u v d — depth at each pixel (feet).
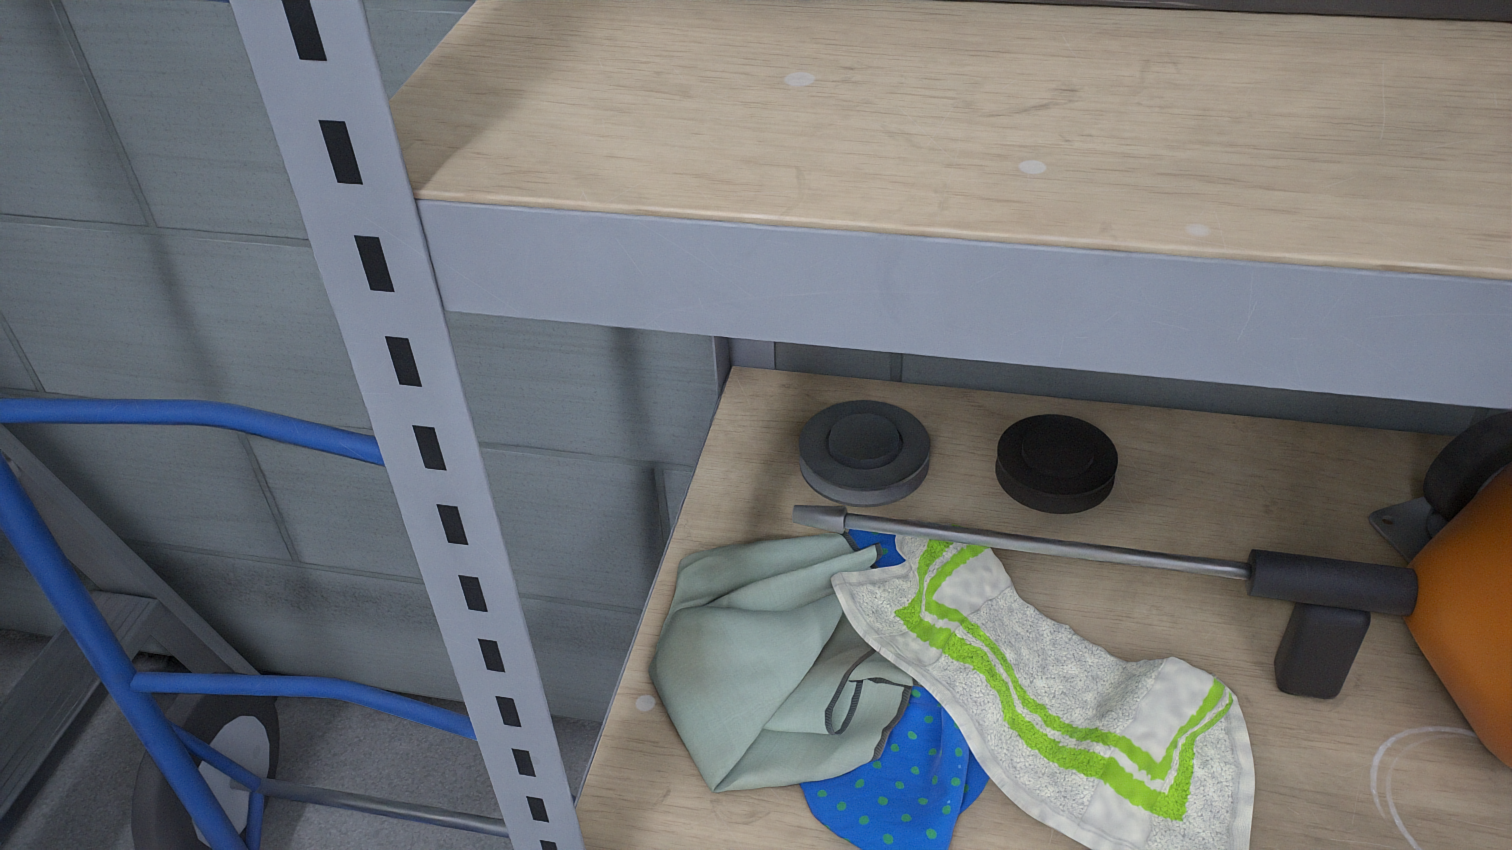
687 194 1.175
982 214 1.124
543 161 1.234
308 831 4.206
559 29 1.458
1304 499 2.745
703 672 2.377
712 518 2.797
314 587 4.287
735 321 1.218
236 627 4.561
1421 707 2.339
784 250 1.151
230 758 3.950
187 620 4.264
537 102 1.327
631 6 1.495
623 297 1.228
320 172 1.196
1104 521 2.728
